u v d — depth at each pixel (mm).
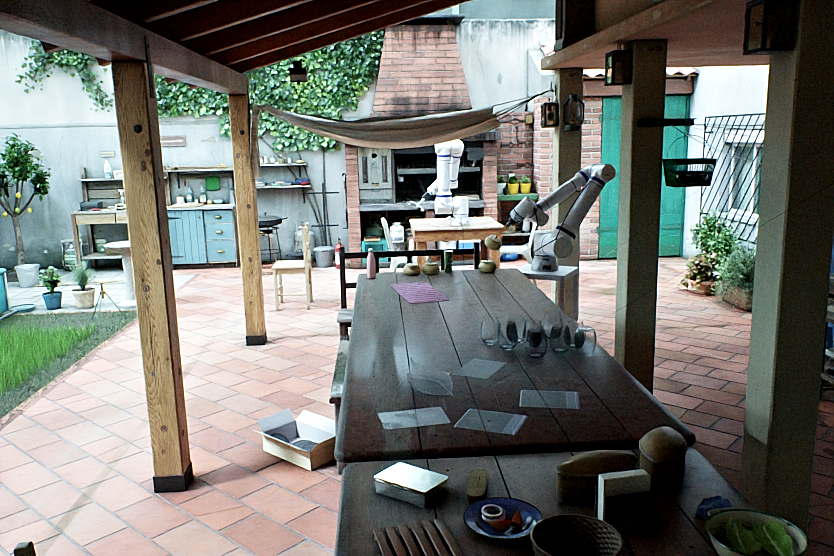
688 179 4069
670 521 1807
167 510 3475
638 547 1698
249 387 5169
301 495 3591
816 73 2493
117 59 3186
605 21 4906
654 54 4034
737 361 5471
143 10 3258
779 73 2592
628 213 4211
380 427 2398
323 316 7175
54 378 5437
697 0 2981
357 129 5906
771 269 2691
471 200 9642
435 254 5562
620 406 2527
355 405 2600
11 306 7991
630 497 1757
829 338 4813
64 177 10112
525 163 10045
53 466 3983
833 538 3098
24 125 9938
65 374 5554
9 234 10222
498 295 4312
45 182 9565
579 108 5722
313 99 9999
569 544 1694
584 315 6953
